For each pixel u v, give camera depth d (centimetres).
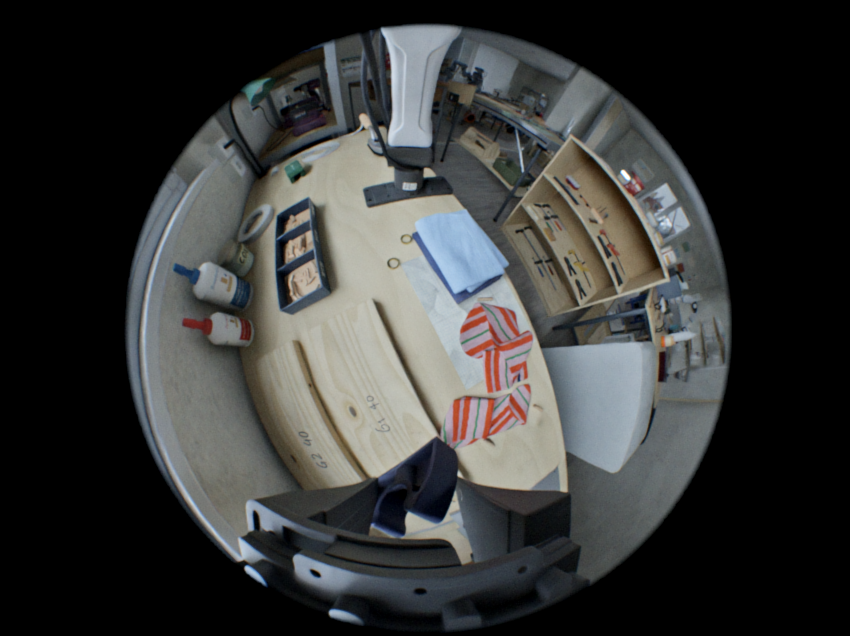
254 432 17.2
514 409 25.3
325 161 29.2
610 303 107.8
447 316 26.7
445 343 26.1
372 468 21.8
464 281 24.4
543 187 73.8
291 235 23.2
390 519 5.7
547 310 119.7
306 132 25.8
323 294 23.4
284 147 24.3
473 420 24.1
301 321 23.7
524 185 97.9
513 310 28.5
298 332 23.4
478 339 26.6
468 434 23.7
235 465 9.0
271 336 22.4
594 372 46.9
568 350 63.4
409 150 16.0
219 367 14.9
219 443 8.5
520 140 191.6
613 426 31.3
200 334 11.7
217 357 15.0
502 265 27.0
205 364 11.6
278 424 18.9
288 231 22.0
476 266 25.5
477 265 25.6
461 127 165.7
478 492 5.2
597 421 39.6
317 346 21.9
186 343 8.1
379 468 20.4
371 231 27.3
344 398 21.5
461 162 139.2
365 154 30.8
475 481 23.3
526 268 123.1
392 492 7.6
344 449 21.2
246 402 18.8
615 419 31.4
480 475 23.6
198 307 11.6
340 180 28.4
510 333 27.5
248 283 21.2
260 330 22.2
